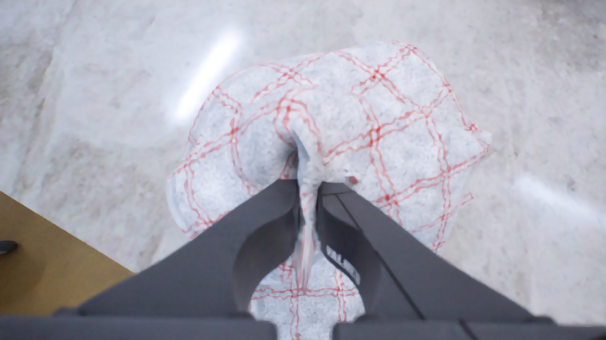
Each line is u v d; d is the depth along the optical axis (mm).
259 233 72
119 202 179
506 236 185
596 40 241
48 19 220
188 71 211
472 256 180
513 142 207
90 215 176
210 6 232
